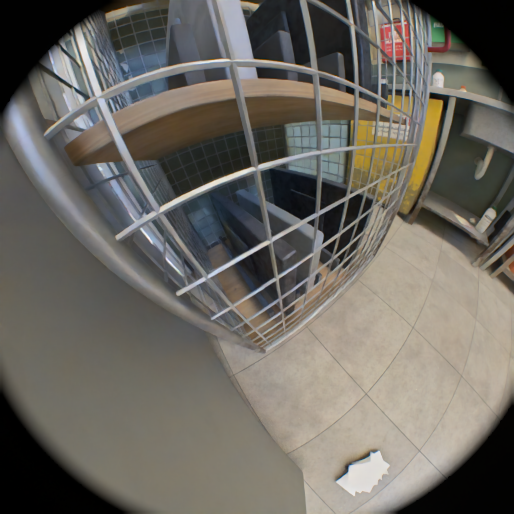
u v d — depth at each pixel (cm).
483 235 28.8
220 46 5.1
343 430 20.8
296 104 10.5
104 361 9.6
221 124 16.2
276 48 6.0
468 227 36.2
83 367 6.5
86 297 12.4
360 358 35.4
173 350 26.0
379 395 24.8
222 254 70.0
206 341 47.3
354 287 54.3
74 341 7.2
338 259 46.6
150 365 16.7
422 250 55.7
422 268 49.2
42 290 5.7
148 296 6.2
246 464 10.6
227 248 61.7
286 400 31.9
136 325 20.3
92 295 13.7
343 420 23.1
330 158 84.5
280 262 22.7
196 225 65.9
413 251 57.3
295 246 36.1
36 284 5.1
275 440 22.8
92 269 16.1
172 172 46.4
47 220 8.3
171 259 66.7
